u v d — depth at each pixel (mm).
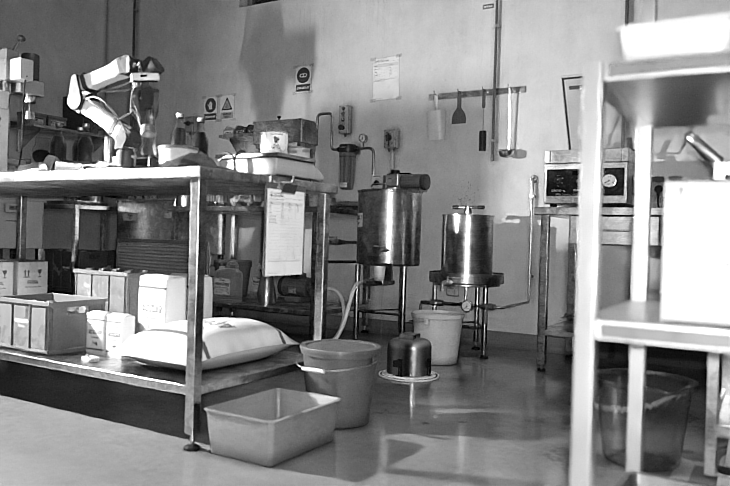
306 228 5296
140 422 2476
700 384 3445
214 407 2183
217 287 4887
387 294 4932
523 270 4428
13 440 2226
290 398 2425
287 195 2460
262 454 2041
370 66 5018
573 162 3620
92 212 6229
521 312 4433
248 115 5597
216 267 5275
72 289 5261
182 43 5978
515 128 4462
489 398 3008
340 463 2092
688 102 1228
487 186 4556
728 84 1083
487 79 4562
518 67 4455
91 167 3017
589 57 4228
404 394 3039
